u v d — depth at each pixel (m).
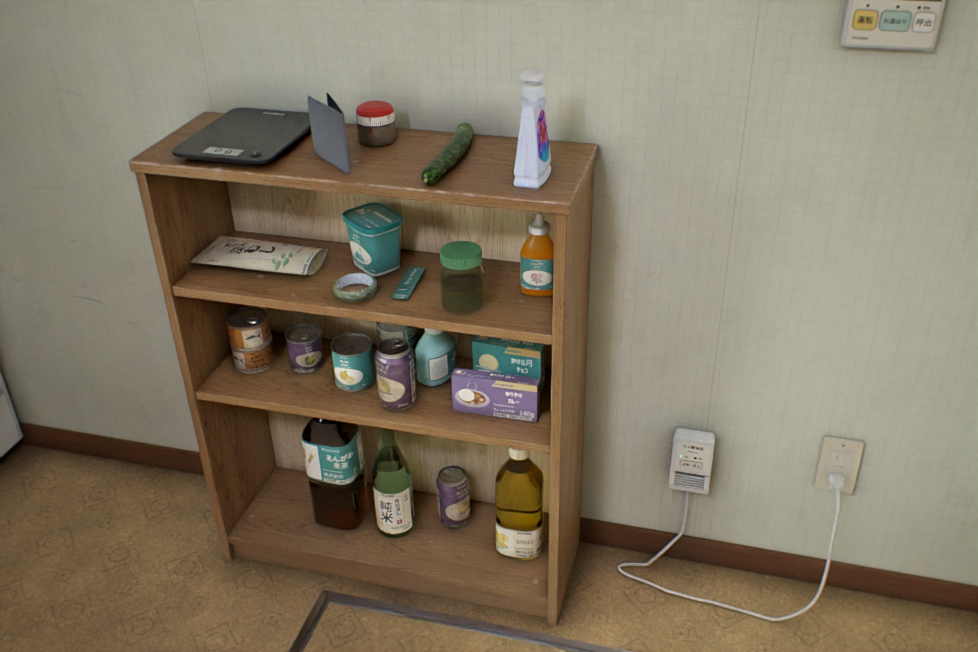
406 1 1.518
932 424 1.664
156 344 2.045
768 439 1.767
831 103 1.431
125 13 1.658
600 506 1.958
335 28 1.572
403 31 1.545
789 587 1.899
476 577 1.842
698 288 1.645
